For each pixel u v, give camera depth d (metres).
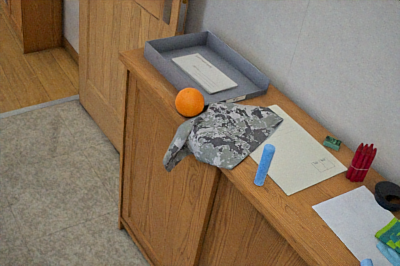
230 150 1.071
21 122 2.352
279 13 1.282
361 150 1.024
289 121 1.225
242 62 1.367
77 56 2.846
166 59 1.383
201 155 1.107
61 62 2.884
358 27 1.067
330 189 1.036
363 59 1.082
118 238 1.870
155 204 1.538
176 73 1.244
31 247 1.752
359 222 0.963
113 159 2.245
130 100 1.461
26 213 1.883
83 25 2.209
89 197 2.022
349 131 1.183
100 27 2.065
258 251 1.128
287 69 1.319
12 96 2.519
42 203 1.944
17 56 2.868
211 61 1.416
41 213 1.899
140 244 1.751
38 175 2.073
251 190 0.995
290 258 1.023
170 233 1.499
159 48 1.397
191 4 1.641
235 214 1.173
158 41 1.377
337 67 1.159
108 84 2.166
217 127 1.131
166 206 1.466
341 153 1.152
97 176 2.135
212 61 1.417
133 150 1.564
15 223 1.830
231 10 1.460
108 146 2.315
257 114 1.209
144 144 1.481
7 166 2.081
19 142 2.227
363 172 1.054
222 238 1.263
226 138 1.098
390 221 0.964
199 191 1.234
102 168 2.183
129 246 1.847
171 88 1.266
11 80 2.643
